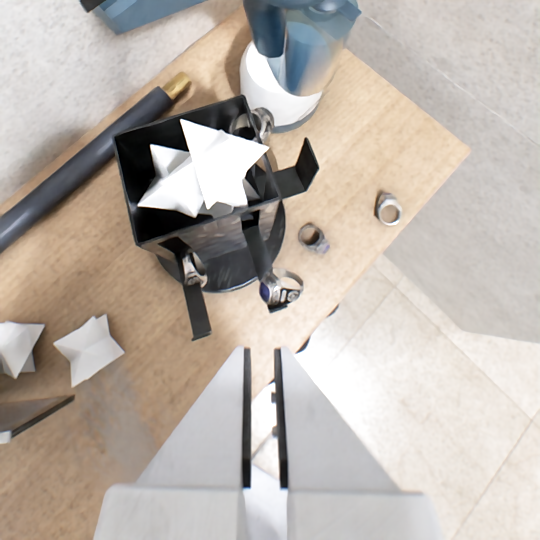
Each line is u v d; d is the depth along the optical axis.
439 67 0.530
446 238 0.846
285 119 0.452
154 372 0.408
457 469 1.051
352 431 0.109
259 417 1.104
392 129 0.492
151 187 0.291
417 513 0.091
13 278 0.444
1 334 0.396
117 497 0.095
